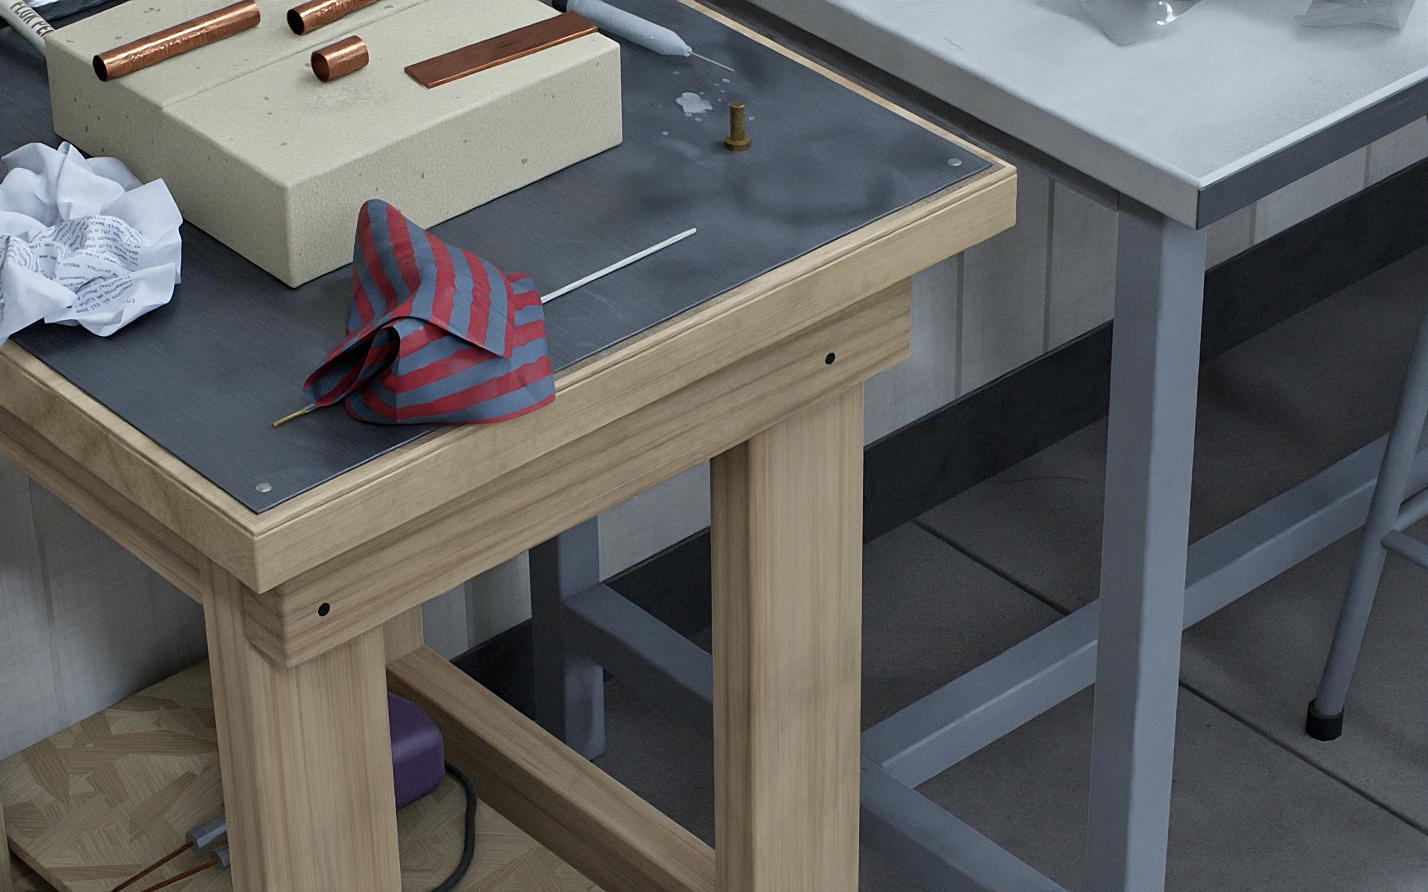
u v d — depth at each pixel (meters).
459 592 3.057
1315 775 3.103
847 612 2.466
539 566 3.002
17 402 2.131
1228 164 2.268
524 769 2.788
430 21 2.276
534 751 2.801
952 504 3.407
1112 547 2.482
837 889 2.582
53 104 2.294
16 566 2.744
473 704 2.845
